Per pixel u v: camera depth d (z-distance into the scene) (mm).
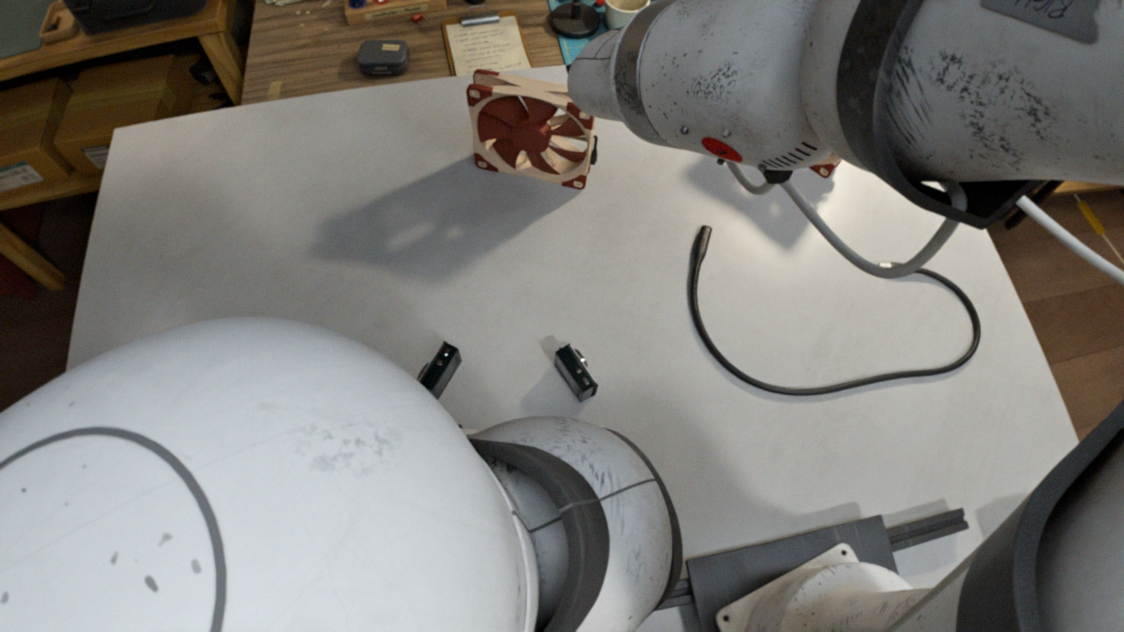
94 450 54
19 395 1386
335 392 68
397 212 643
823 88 183
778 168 269
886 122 167
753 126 244
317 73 877
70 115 1159
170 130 688
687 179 673
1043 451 547
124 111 1163
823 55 179
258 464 58
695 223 648
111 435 56
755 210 658
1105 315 1586
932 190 196
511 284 610
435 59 893
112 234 623
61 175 1205
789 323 601
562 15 920
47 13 913
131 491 52
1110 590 64
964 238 654
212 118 696
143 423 57
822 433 553
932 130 156
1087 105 112
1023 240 1689
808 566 471
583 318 597
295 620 52
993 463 542
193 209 639
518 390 564
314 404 65
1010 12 119
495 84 580
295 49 899
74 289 1522
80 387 62
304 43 905
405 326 587
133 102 1174
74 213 1629
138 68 1217
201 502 53
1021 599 71
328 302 596
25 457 54
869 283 624
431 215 643
